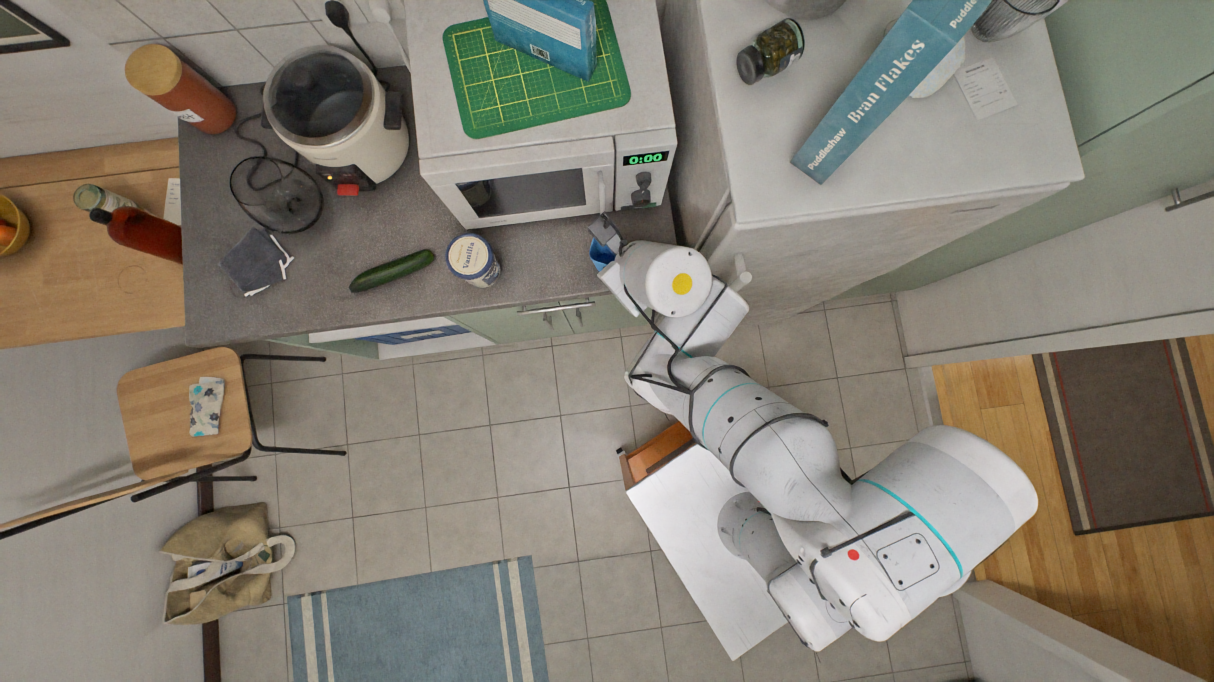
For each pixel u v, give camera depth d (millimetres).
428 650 1772
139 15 858
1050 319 1297
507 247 1016
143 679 1498
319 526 1823
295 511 1828
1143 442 1885
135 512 1542
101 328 1149
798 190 680
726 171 697
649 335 1918
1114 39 653
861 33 708
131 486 1116
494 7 706
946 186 683
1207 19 557
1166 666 1226
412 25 787
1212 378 1921
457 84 773
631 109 774
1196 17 566
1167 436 1888
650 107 775
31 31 864
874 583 337
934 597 345
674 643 1788
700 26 725
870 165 685
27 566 1248
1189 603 1823
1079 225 1152
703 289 616
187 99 934
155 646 1549
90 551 1398
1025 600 1636
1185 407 1902
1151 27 610
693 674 1777
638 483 1080
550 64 775
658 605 1803
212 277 1002
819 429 446
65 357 1401
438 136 766
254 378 1883
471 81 773
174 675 1599
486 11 722
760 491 441
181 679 1621
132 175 1192
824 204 678
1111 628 1810
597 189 897
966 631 1795
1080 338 1204
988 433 1888
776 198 678
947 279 1654
